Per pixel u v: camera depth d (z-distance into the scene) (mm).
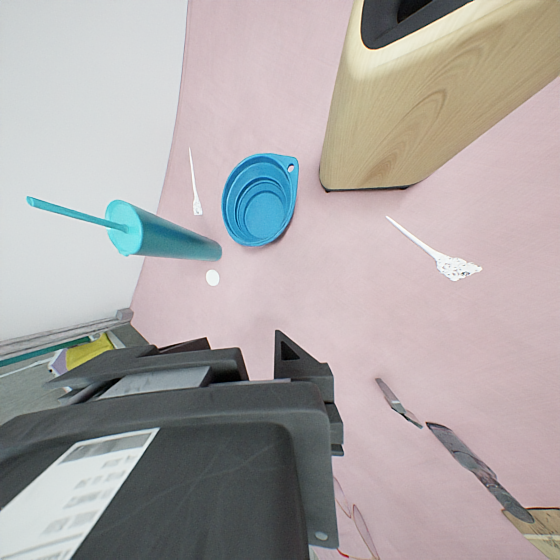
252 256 351
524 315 223
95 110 287
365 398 311
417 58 117
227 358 50
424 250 239
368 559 340
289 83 272
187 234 263
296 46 263
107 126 302
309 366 66
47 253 342
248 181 284
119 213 201
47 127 269
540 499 257
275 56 274
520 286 219
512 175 208
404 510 324
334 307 302
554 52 119
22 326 397
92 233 367
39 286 367
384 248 257
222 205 281
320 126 263
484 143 211
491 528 282
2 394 1070
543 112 199
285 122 281
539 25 110
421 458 296
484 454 265
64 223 331
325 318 313
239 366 52
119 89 294
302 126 273
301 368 66
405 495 318
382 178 213
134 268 493
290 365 68
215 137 335
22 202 290
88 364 64
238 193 295
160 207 431
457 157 218
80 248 369
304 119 270
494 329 232
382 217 251
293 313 338
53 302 402
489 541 287
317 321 320
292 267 320
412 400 283
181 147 371
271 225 319
